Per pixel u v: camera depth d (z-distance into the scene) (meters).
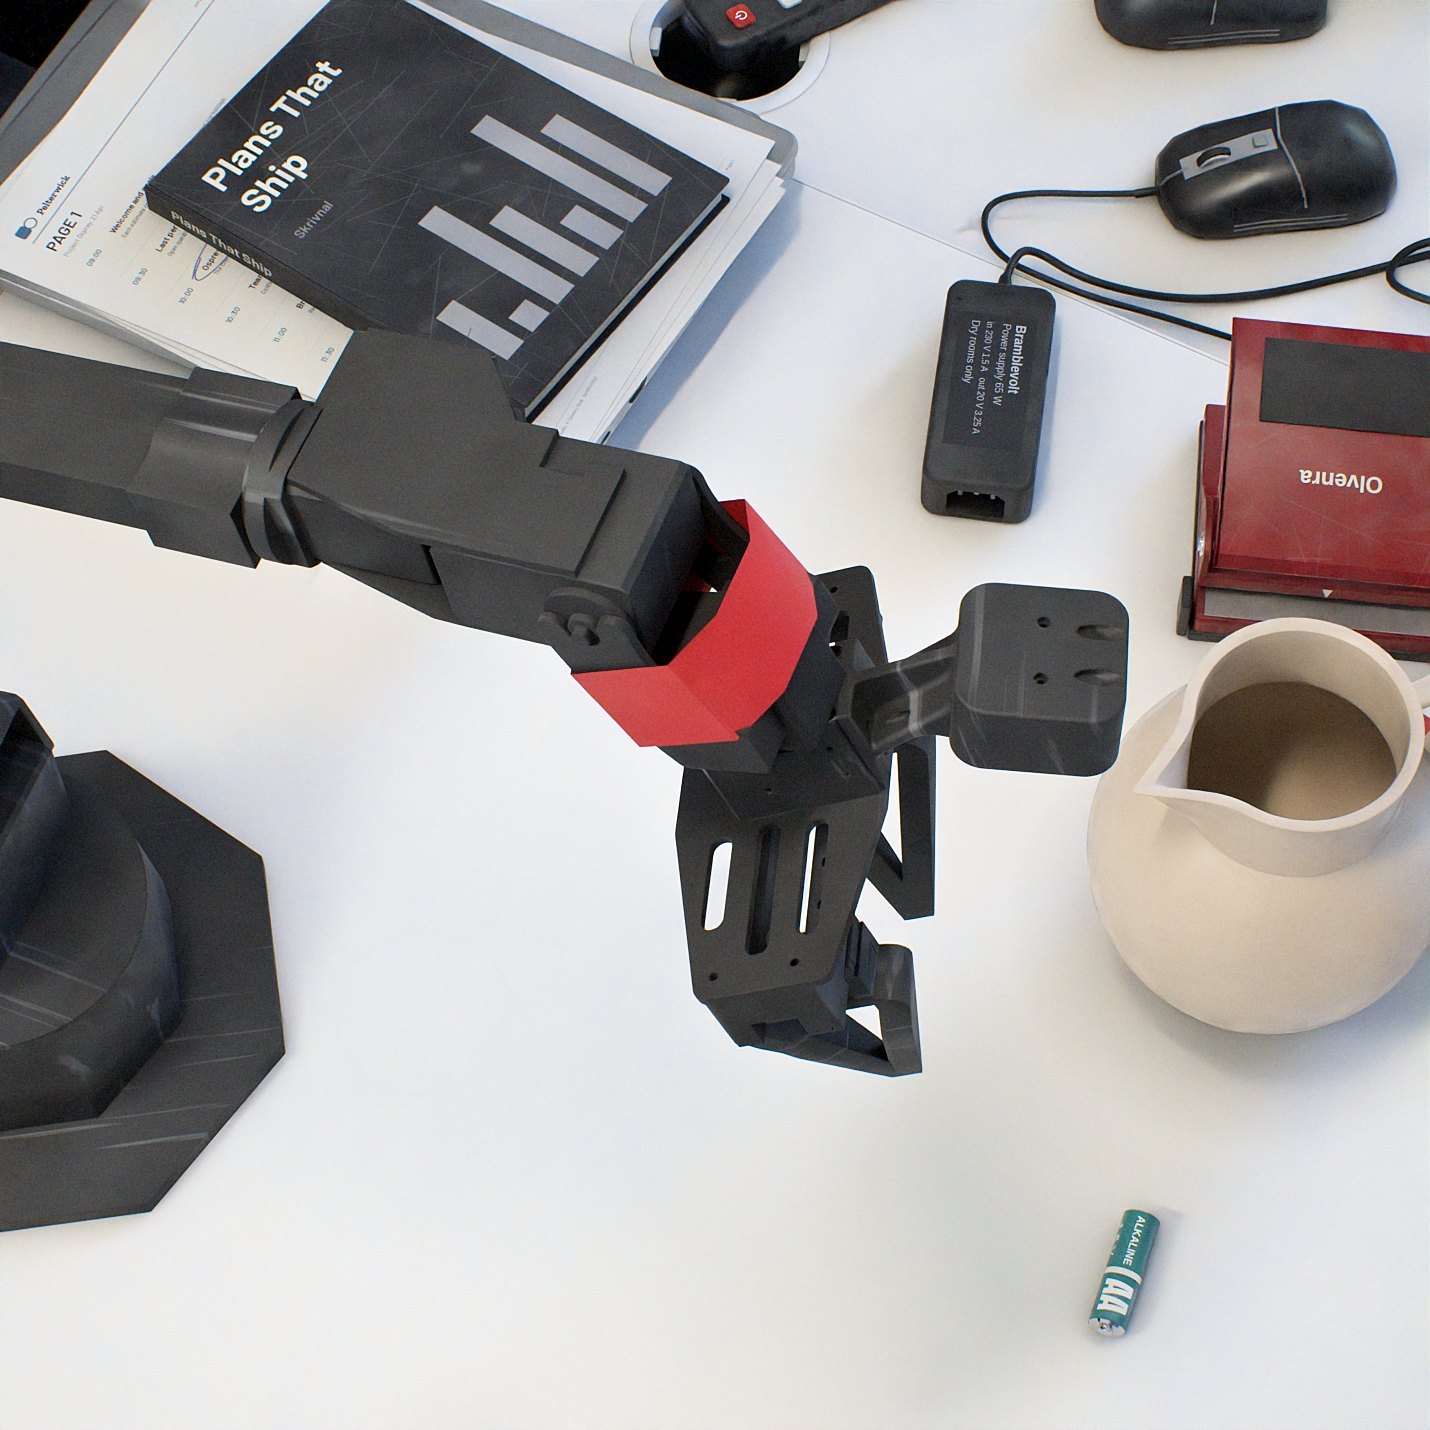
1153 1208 1.400
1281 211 1.642
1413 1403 1.357
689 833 1.049
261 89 1.607
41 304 1.617
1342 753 1.445
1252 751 1.457
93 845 1.391
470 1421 1.359
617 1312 1.381
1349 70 1.707
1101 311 1.614
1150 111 1.694
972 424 1.549
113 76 1.633
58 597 1.545
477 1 1.657
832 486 1.568
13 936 1.367
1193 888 1.340
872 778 1.022
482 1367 1.370
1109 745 0.988
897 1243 1.394
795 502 1.565
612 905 1.468
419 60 1.614
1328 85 1.702
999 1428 1.355
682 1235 1.397
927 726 1.001
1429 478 1.483
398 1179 1.409
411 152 1.587
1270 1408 1.357
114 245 1.584
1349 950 1.341
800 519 1.560
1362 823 1.301
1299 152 1.636
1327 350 1.491
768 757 0.987
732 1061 1.433
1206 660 1.329
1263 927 1.334
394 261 1.557
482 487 0.974
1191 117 1.692
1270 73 1.706
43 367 1.041
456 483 0.976
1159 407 1.588
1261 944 1.337
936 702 0.999
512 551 0.960
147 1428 1.358
